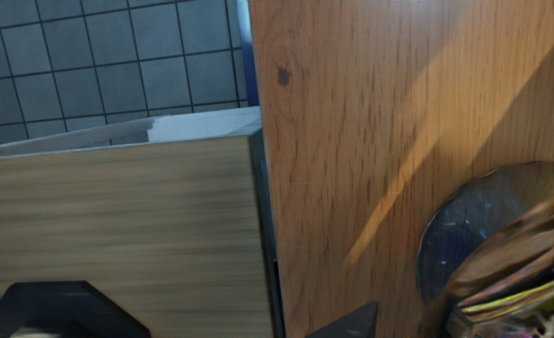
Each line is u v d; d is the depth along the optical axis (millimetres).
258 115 951
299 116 190
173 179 324
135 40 1100
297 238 206
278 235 208
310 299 215
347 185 195
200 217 329
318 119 189
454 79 175
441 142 183
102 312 359
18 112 1212
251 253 331
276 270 1137
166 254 344
